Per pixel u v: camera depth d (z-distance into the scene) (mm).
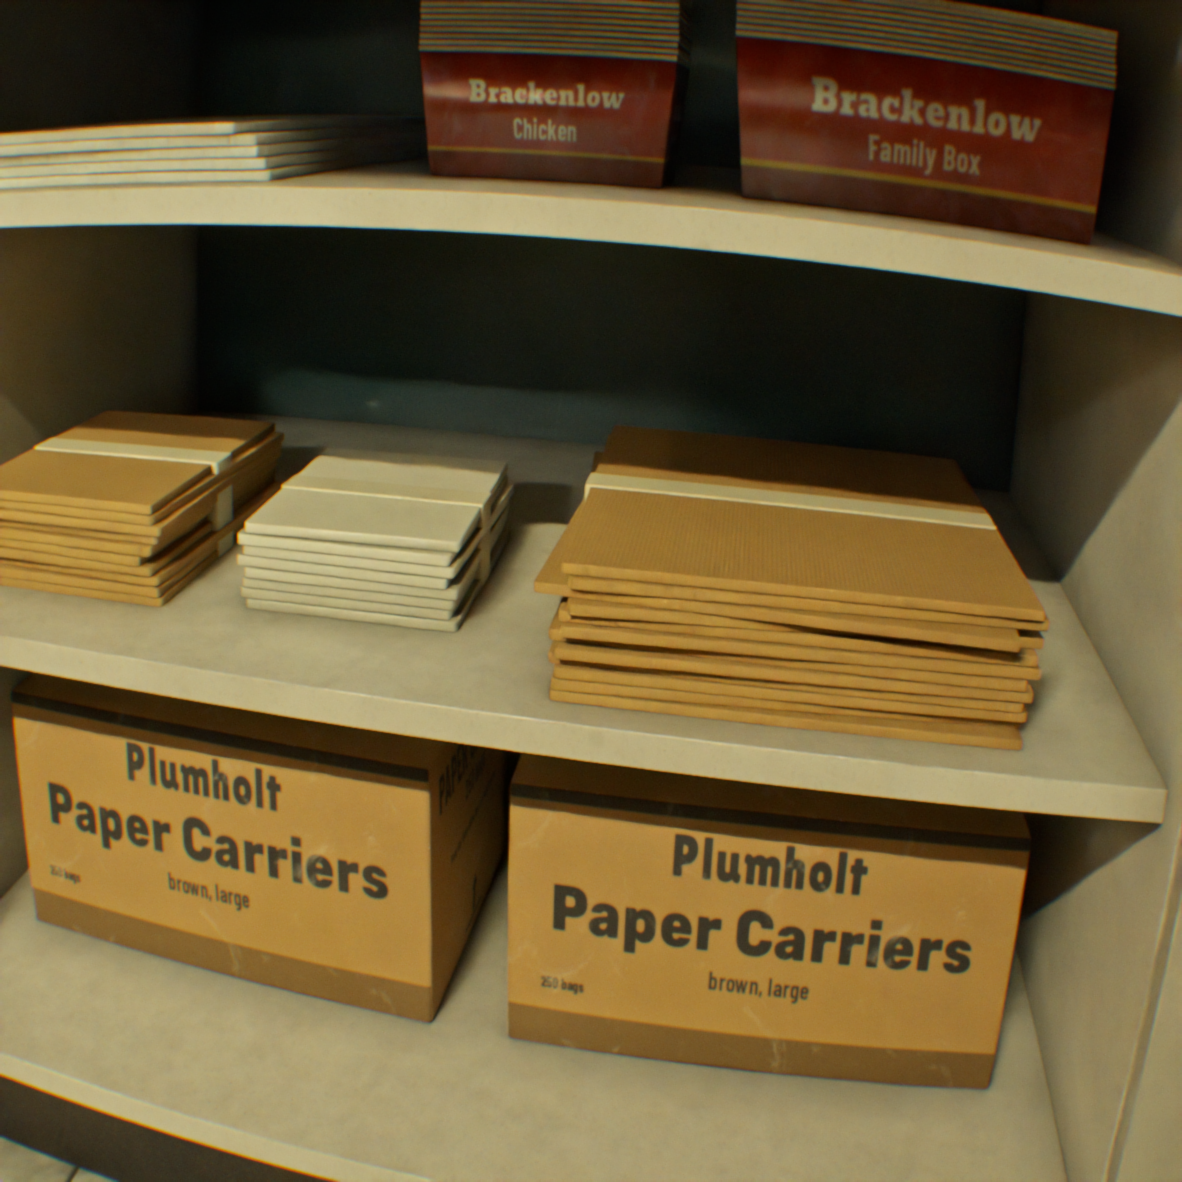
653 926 897
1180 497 711
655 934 898
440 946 955
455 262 1316
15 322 994
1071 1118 824
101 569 854
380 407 1364
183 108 1273
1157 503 759
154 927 971
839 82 744
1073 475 999
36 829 973
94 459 937
